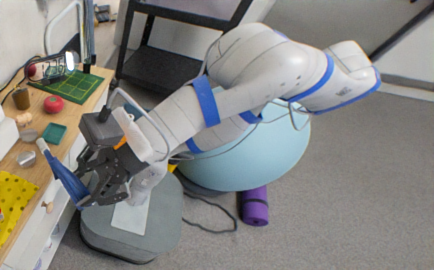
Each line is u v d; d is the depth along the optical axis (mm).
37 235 831
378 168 1397
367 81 338
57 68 704
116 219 928
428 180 1340
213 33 1838
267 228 1199
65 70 722
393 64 1678
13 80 761
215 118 266
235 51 245
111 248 1023
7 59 744
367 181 1347
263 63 226
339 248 1132
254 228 1201
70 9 980
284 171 960
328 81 305
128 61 1806
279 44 225
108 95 1871
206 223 1223
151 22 1790
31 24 795
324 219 1220
